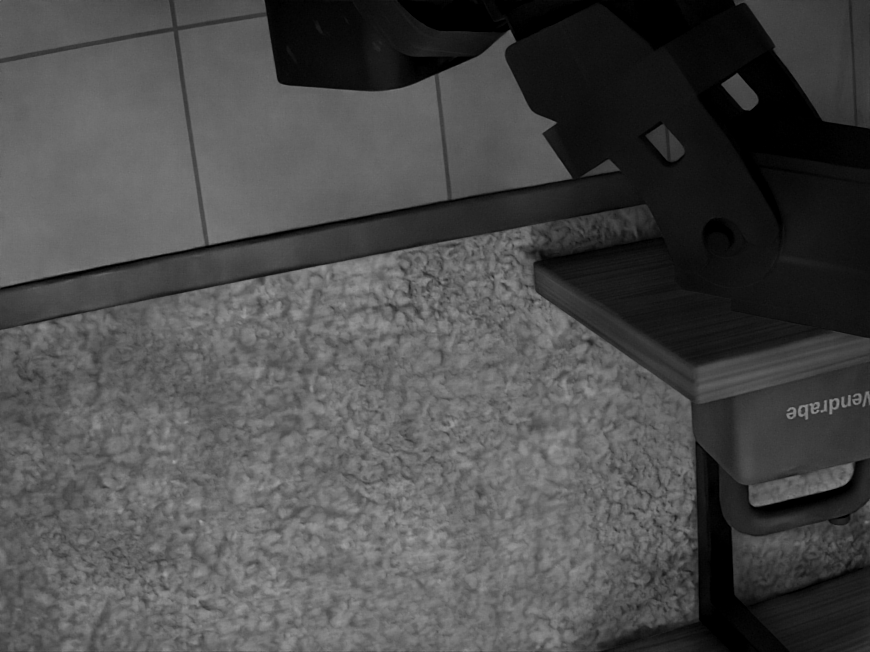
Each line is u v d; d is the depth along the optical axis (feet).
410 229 2.823
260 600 3.029
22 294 2.622
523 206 2.883
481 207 2.856
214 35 2.593
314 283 2.851
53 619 2.893
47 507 2.818
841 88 3.040
